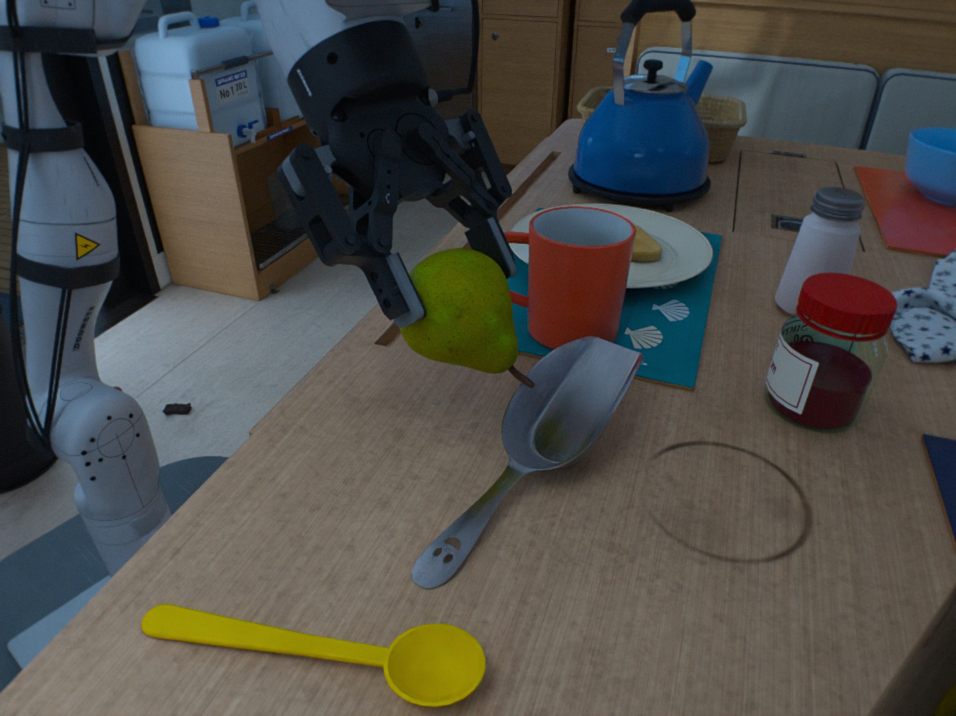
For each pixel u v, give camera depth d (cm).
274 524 37.8
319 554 36.1
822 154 99.3
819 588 34.2
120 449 69.8
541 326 51.7
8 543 131.0
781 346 44.5
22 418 141.0
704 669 30.5
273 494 39.8
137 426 71.4
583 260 46.9
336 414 46.2
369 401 47.5
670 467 42.0
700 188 80.1
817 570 35.2
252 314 208.7
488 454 42.9
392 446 43.5
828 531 37.5
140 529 75.6
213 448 156.2
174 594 33.7
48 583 88.2
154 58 185.1
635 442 44.0
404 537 37.1
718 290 61.9
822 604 33.4
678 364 50.7
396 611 33.1
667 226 69.9
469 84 42.3
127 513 73.5
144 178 205.3
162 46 182.4
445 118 312.0
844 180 89.3
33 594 86.6
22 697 28.8
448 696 28.4
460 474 41.4
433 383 49.4
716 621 32.7
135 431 71.2
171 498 101.9
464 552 35.5
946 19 137.0
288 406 47.0
